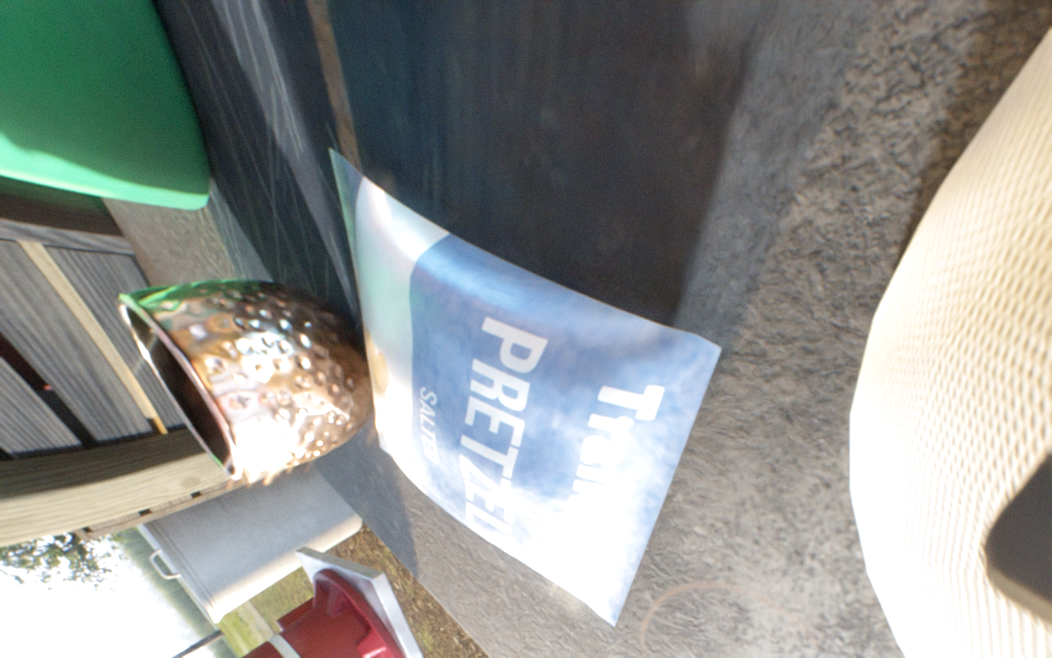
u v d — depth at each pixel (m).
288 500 1.422
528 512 0.187
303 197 0.217
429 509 0.309
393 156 0.171
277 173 0.220
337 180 0.179
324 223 0.217
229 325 0.203
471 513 0.207
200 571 1.271
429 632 1.851
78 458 0.818
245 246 0.275
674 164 0.117
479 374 0.157
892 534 0.078
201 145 0.239
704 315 0.133
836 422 0.127
